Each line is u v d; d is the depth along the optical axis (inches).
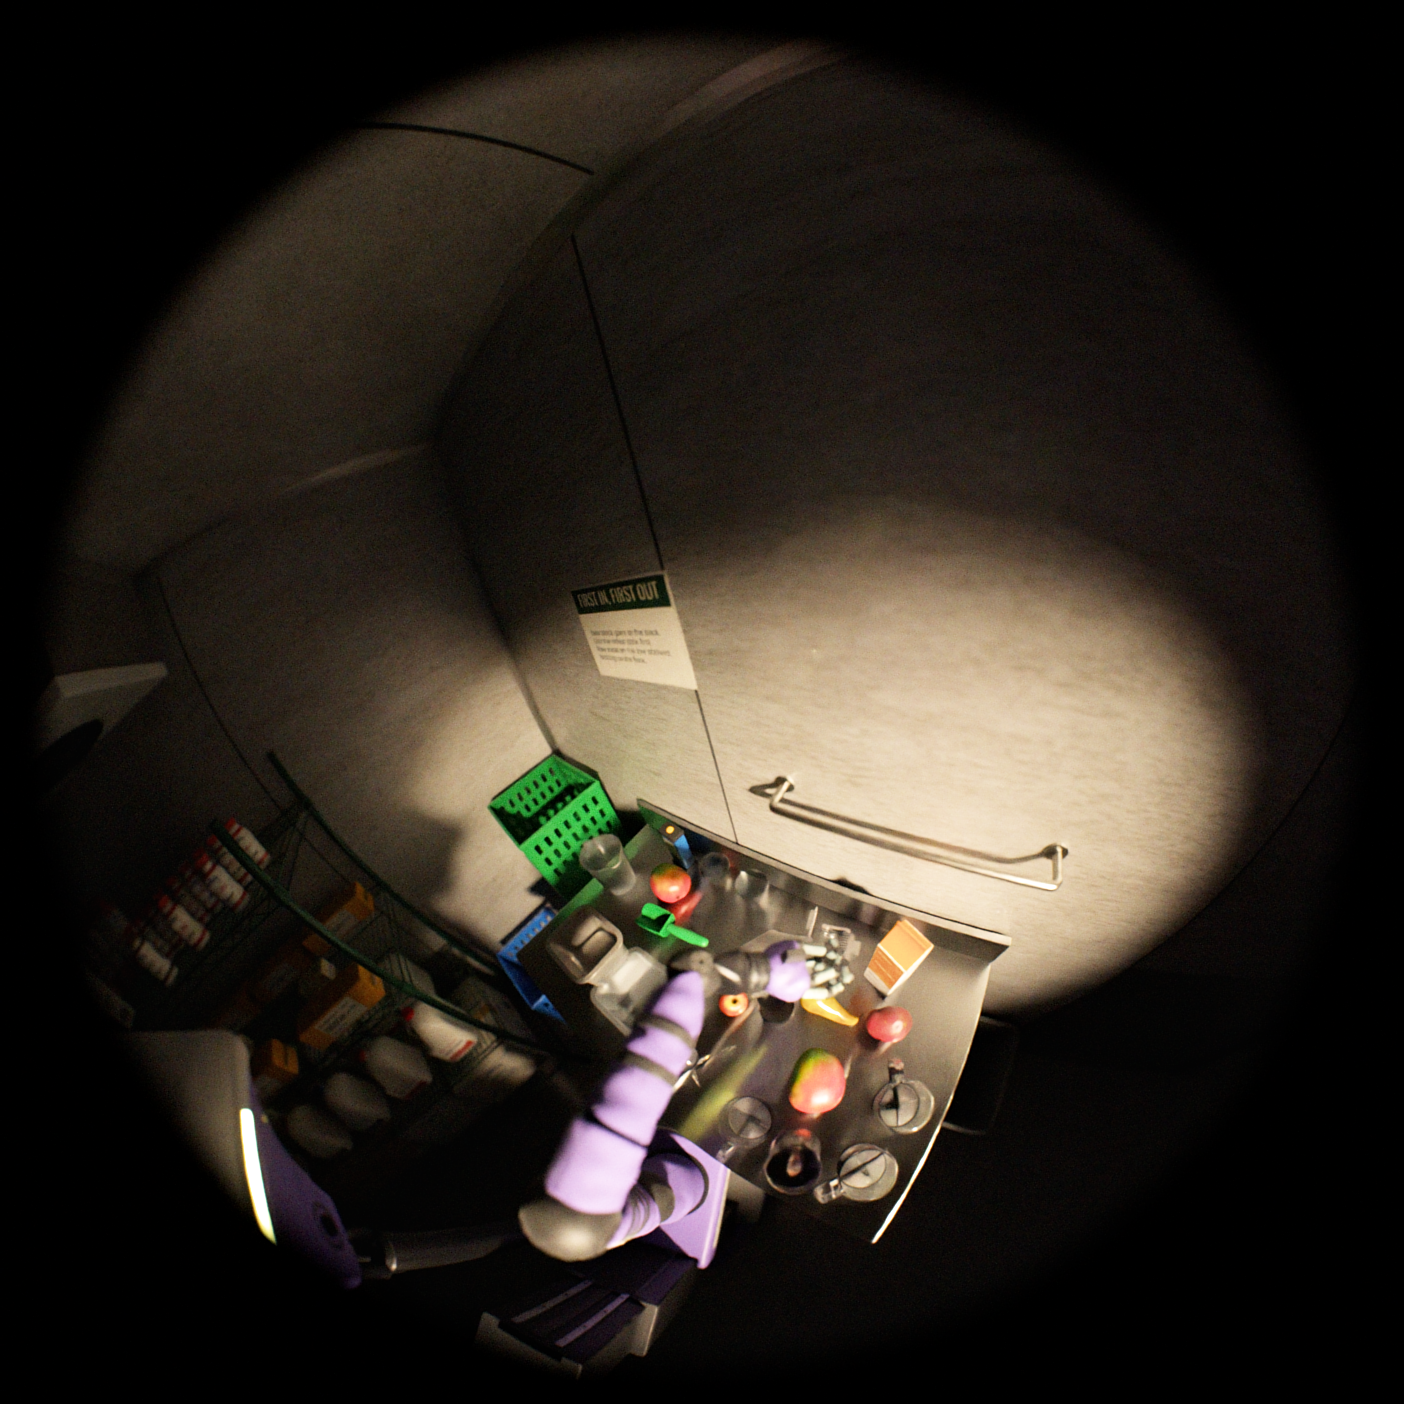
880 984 19.32
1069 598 8.27
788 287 7.60
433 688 37.94
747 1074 17.15
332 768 27.80
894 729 16.54
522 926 51.57
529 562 29.92
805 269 6.75
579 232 8.25
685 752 30.27
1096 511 6.11
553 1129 28.13
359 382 12.77
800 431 11.53
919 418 8.61
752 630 19.02
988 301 4.32
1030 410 5.93
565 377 15.74
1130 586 6.25
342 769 28.87
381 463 25.79
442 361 16.69
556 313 12.80
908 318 6.37
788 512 14.05
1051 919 14.07
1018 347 4.81
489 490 27.84
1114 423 4.04
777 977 14.76
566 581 27.67
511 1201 15.25
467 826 43.39
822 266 6.39
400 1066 17.96
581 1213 3.62
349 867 29.05
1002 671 11.49
